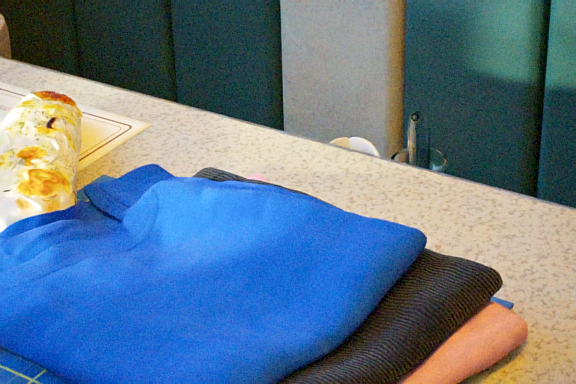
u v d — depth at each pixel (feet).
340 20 4.362
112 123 2.998
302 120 4.640
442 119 4.281
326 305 2.109
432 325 2.076
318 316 2.088
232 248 2.306
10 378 2.165
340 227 2.266
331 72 4.474
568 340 2.177
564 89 3.970
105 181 2.743
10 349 2.150
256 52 4.637
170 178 2.705
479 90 4.151
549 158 4.101
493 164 4.235
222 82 4.793
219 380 1.913
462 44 4.119
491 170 4.249
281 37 4.561
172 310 2.139
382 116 4.422
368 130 4.482
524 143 4.143
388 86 4.365
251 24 4.598
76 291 2.216
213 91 4.839
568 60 3.922
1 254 2.371
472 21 4.063
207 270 2.256
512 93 4.084
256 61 4.655
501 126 4.157
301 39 4.493
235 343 2.013
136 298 2.179
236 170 2.767
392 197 2.627
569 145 4.039
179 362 1.995
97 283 2.237
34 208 2.477
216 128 2.947
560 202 4.143
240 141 2.883
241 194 2.411
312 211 2.309
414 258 2.196
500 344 2.102
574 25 3.864
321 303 2.118
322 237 2.257
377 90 4.390
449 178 2.682
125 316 2.132
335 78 4.475
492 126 4.178
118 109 3.065
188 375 1.938
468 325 2.132
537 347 2.165
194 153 2.847
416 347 2.043
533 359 2.137
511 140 4.157
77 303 2.178
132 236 2.474
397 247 2.190
